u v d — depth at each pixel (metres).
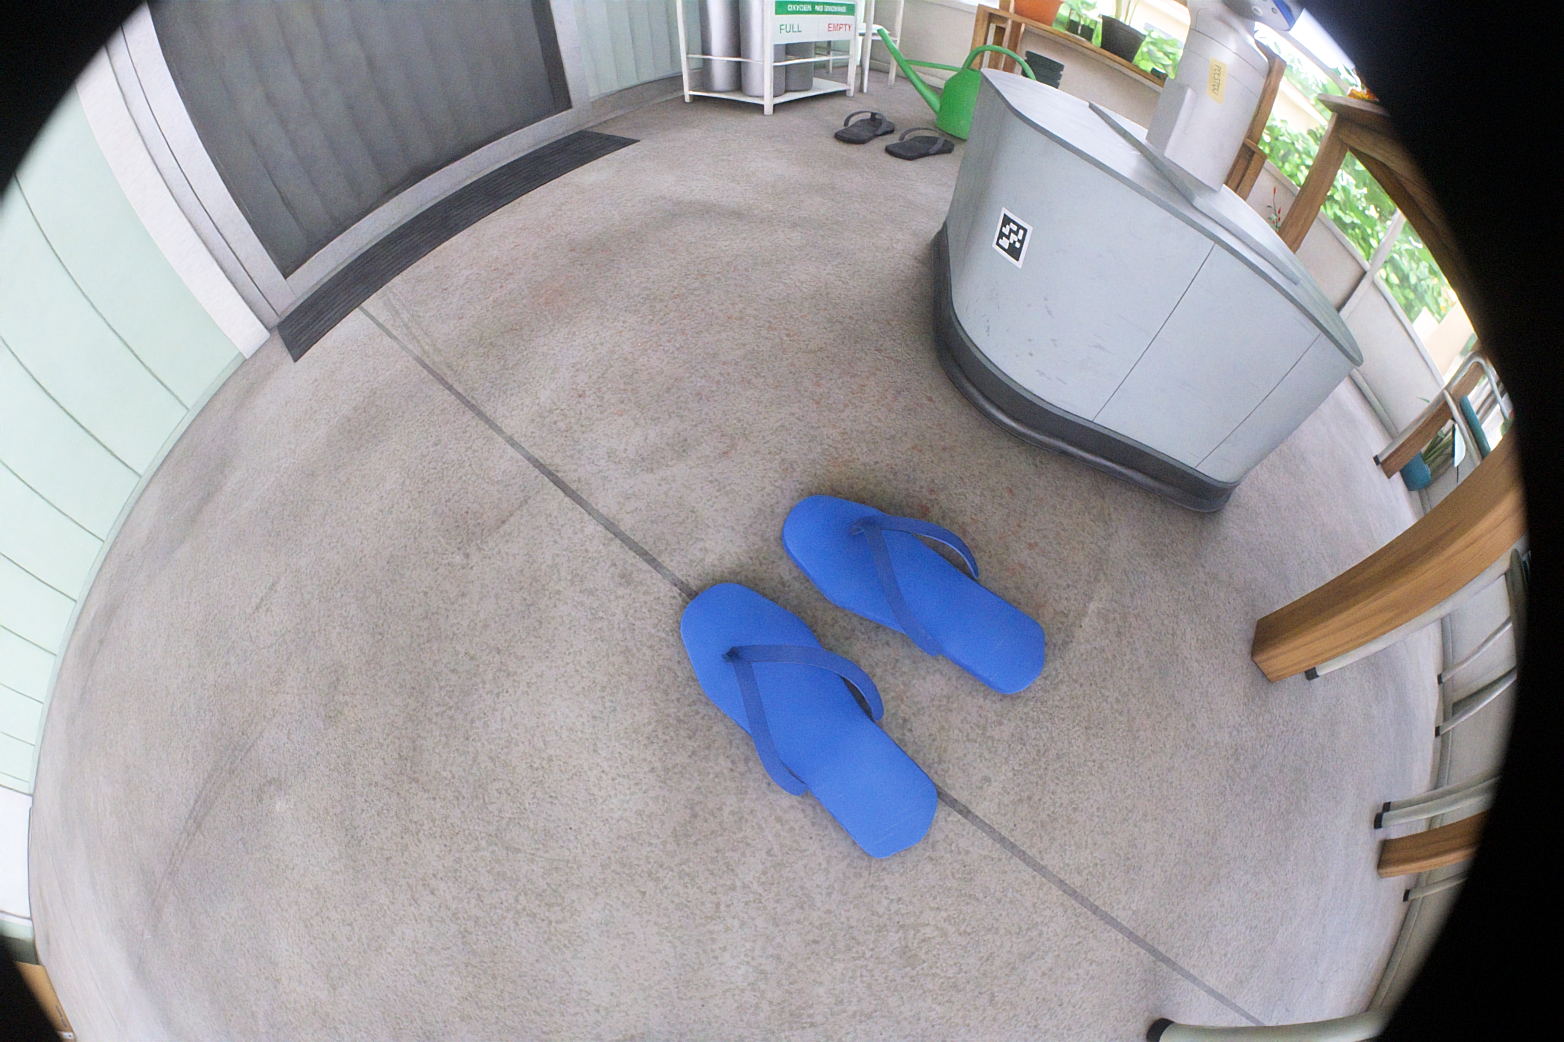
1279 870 0.229
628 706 0.368
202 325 0.504
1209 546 0.394
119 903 0.217
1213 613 0.363
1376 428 0.507
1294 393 0.216
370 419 0.510
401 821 0.331
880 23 1.022
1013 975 0.260
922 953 0.279
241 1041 0.186
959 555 0.405
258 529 0.459
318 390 0.550
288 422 0.531
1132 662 0.354
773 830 0.327
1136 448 0.383
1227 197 0.214
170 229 0.317
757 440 0.459
